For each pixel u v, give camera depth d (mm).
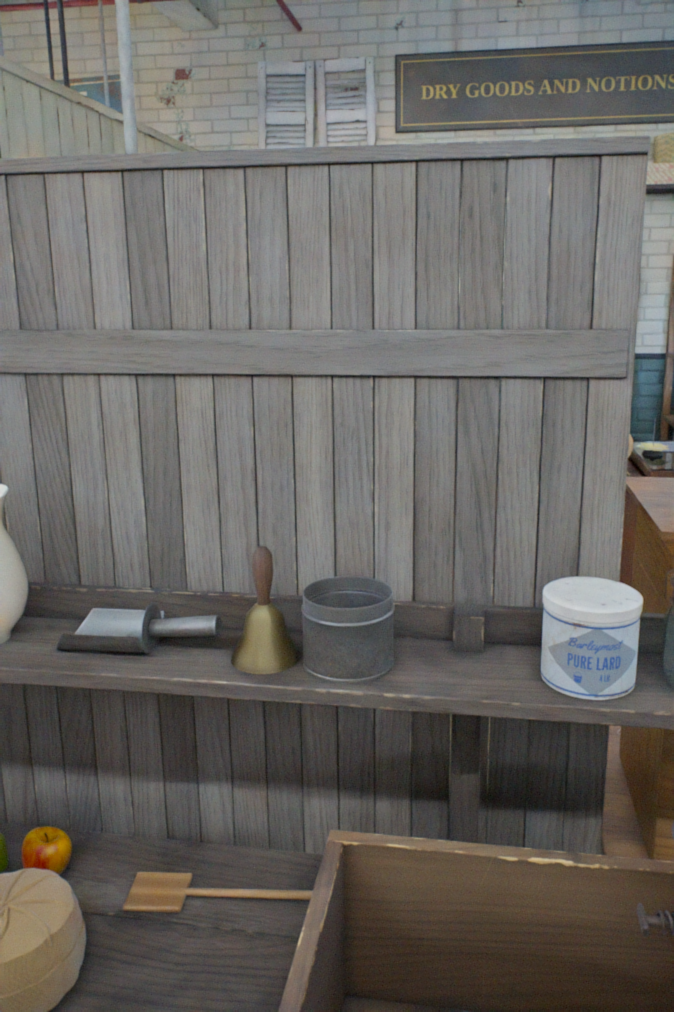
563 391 1050
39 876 1027
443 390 1074
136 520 1185
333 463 1122
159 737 1262
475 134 4696
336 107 4751
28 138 2929
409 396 1083
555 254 1014
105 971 1011
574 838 1191
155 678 1000
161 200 1075
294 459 1132
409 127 4730
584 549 1092
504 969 917
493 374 1053
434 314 1054
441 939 921
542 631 1071
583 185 991
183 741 1257
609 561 1091
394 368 1071
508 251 1022
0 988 906
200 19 4606
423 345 1058
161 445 1153
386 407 1091
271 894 1124
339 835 922
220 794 1268
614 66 4494
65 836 1174
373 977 947
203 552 1180
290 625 1126
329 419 1107
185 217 1075
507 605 1127
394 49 4662
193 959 1027
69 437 1172
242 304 1090
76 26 4907
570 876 878
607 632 916
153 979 998
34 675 1026
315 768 1232
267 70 4756
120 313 1119
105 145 3519
